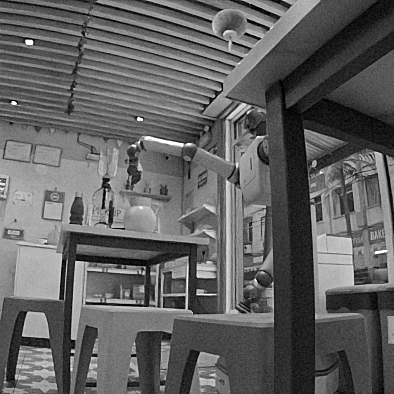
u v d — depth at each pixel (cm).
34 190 423.5
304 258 32.2
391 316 133.5
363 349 57.8
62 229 124.2
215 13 261.0
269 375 45.2
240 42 289.0
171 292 411.2
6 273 385.0
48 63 318.0
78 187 448.8
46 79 343.9
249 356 47.6
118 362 85.2
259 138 162.4
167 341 378.9
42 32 275.1
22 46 283.9
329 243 198.7
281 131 35.4
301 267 31.8
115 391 82.0
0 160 412.7
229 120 410.8
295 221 32.8
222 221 379.3
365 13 25.9
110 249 171.4
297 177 34.3
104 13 253.9
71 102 360.4
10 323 134.9
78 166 455.3
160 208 489.9
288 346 29.8
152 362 120.8
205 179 441.0
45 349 261.9
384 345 134.3
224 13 234.6
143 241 140.2
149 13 256.2
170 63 322.2
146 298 203.6
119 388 82.9
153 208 485.6
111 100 386.5
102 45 296.7
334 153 476.7
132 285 446.9
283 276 32.1
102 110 411.1
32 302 141.2
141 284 433.1
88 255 196.3
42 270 287.3
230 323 53.4
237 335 51.1
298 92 34.1
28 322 271.2
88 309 102.4
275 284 33.1
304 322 30.5
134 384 124.3
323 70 30.8
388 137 44.1
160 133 470.5
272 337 47.5
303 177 34.6
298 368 29.1
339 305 161.8
